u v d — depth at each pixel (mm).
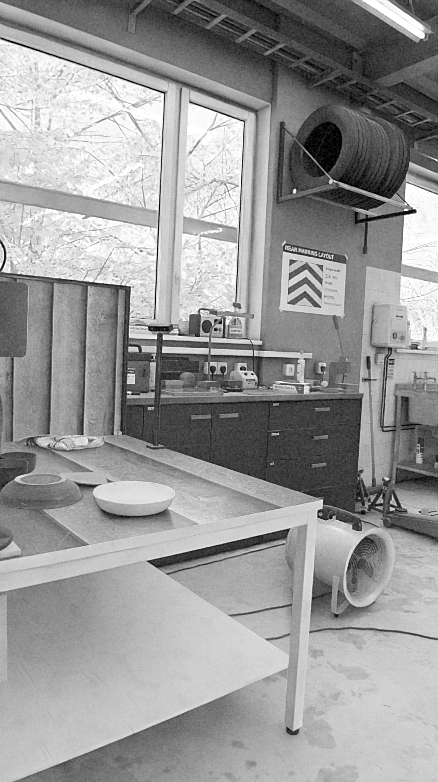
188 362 3615
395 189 3919
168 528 1350
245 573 2994
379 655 2207
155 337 3548
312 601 2685
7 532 1195
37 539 1226
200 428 3093
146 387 3109
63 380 2494
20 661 1657
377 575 2665
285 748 1651
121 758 1575
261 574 2990
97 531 1302
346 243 4519
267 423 3394
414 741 1694
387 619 2521
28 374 2393
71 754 1280
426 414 4953
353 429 3892
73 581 2255
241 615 2512
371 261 4821
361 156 3590
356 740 1695
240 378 3748
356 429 3912
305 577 1673
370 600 2572
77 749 1298
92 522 1365
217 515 1475
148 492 1583
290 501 1643
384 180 3828
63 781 1470
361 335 4724
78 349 2526
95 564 1235
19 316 1164
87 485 1715
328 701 1895
